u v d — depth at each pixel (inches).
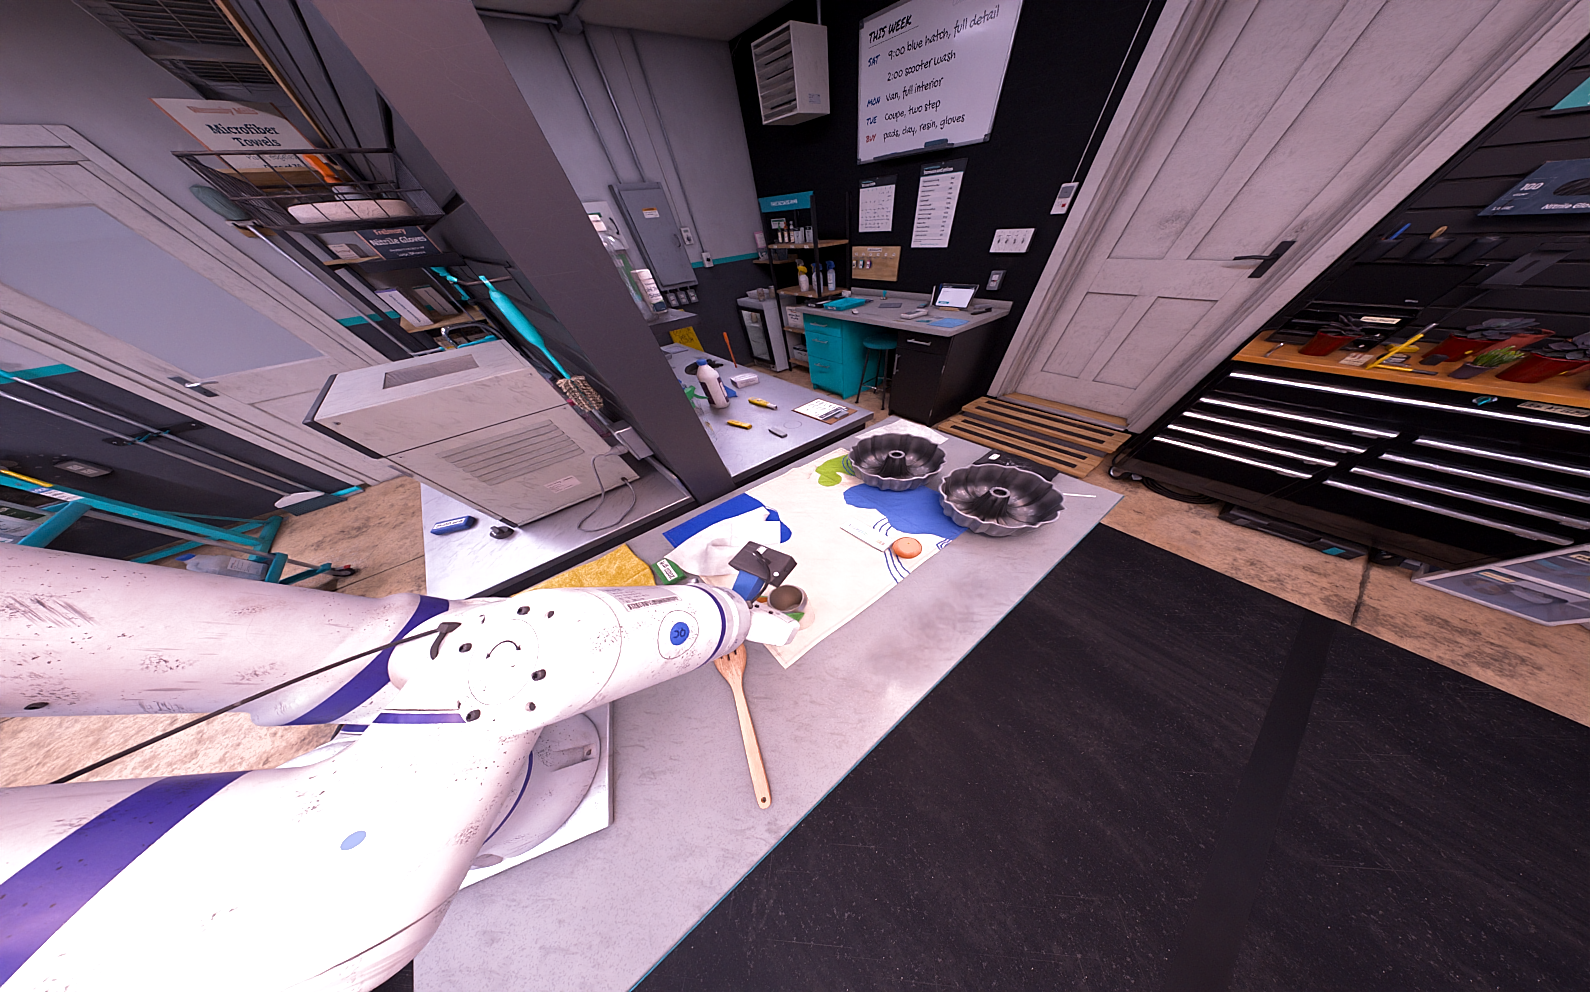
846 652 22.86
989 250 75.15
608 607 7.97
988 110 60.44
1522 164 36.10
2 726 53.93
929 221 79.23
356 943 6.03
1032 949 30.66
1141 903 32.11
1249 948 29.82
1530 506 40.94
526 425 27.96
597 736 19.66
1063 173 59.67
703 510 35.06
